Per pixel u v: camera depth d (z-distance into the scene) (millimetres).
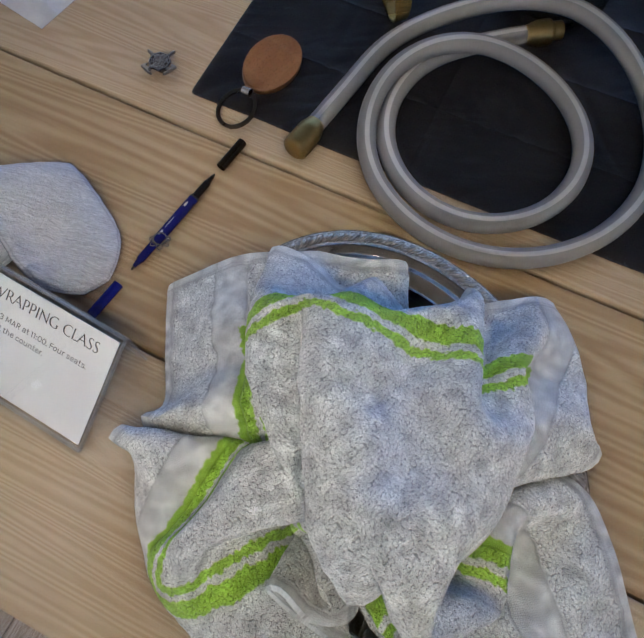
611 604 336
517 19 516
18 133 483
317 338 308
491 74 496
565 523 343
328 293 377
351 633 335
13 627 1028
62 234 434
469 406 296
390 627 318
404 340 321
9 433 399
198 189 455
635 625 355
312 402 295
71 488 386
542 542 343
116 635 357
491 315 387
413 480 286
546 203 437
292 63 494
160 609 361
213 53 509
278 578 324
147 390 408
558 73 496
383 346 312
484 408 308
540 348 360
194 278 421
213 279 410
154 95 495
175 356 392
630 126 477
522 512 325
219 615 329
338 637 318
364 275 401
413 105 487
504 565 317
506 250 425
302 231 449
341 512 277
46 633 358
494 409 318
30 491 386
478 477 284
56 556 372
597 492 382
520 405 321
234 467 323
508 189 458
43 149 478
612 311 424
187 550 316
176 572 321
